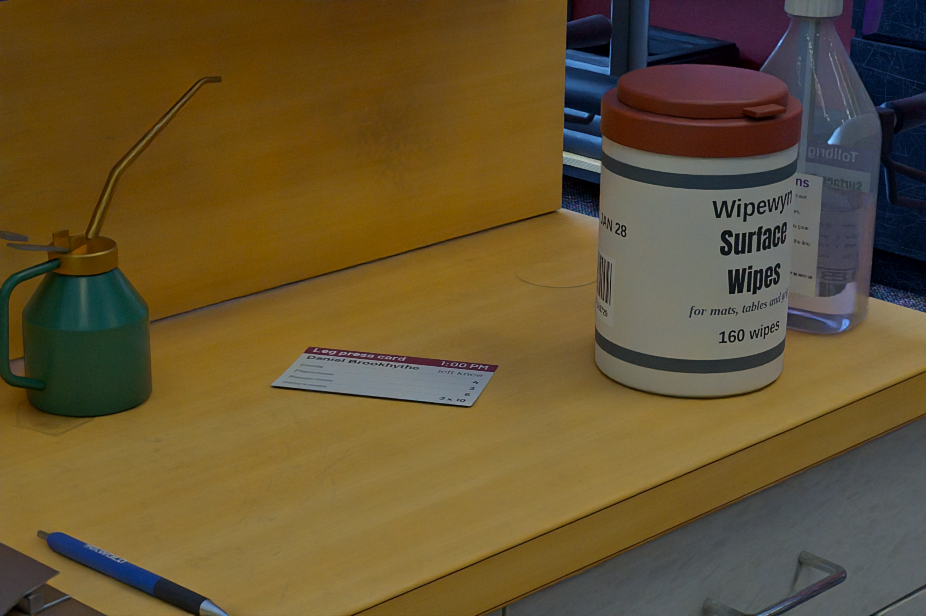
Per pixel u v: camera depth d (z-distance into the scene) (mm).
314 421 1222
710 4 4676
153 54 1324
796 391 1278
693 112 1211
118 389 1223
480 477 1148
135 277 1358
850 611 1382
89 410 1220
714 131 1204
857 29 3850
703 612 1257
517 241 1567
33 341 1217
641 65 2666
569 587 1156
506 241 1567
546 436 1205
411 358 1323
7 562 1003
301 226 1451
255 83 1390
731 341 1251
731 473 1197
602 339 1291
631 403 1256
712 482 1186
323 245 1470
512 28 1552
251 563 1042
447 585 1043
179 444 1186
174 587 996
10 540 1063
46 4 1258
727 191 1218
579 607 1167
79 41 1282
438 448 1186
